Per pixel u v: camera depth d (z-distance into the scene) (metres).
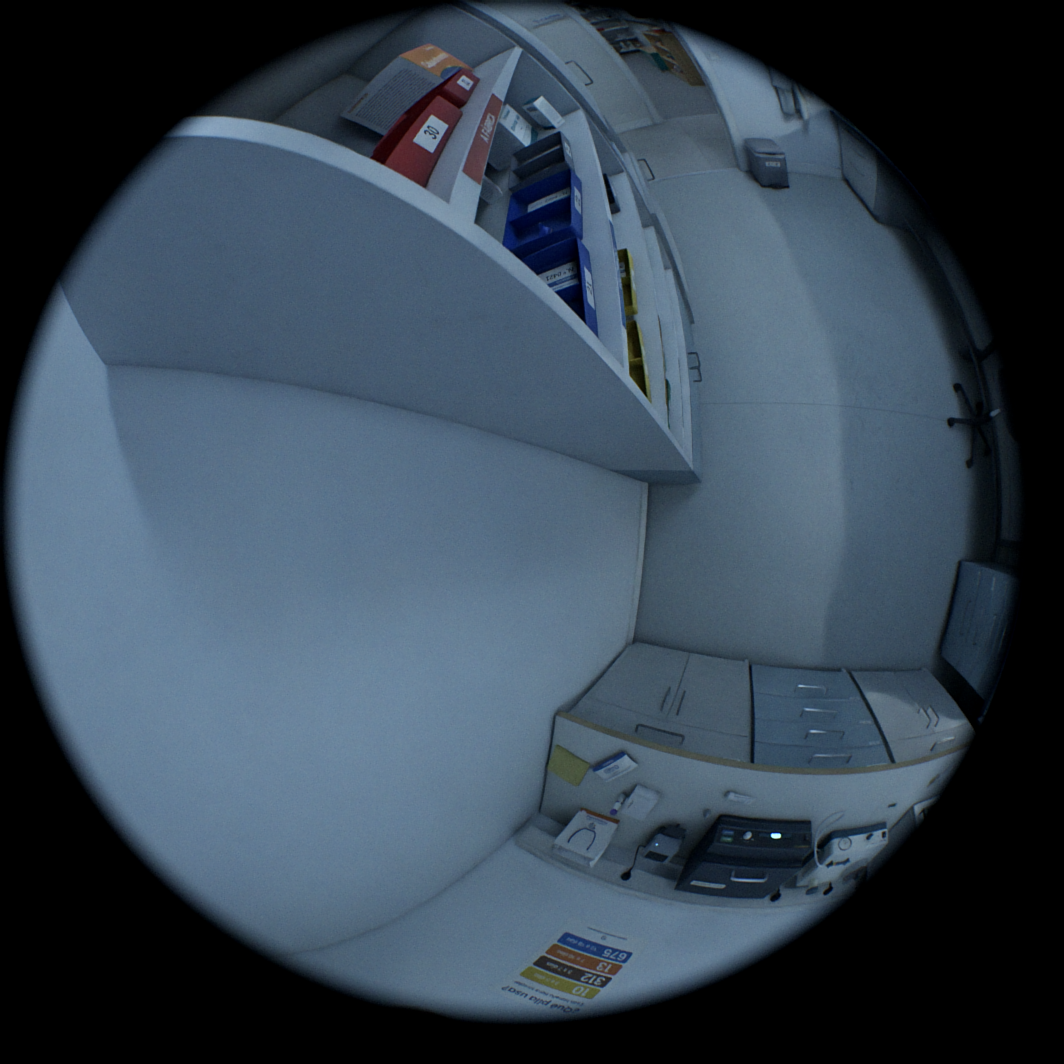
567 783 0.832
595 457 0.823
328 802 0.301
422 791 0.464
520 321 0.197
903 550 0.652
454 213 0.105
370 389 0.337
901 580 0.646
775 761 0.487
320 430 0.336
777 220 0.843
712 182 1.027
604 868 0.552
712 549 1.348
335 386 0.316
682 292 1.051
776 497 1.143
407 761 0.443
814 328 0.907
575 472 0.884
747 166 0.766
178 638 0.187
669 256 0.846
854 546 0.863
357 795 0.348
